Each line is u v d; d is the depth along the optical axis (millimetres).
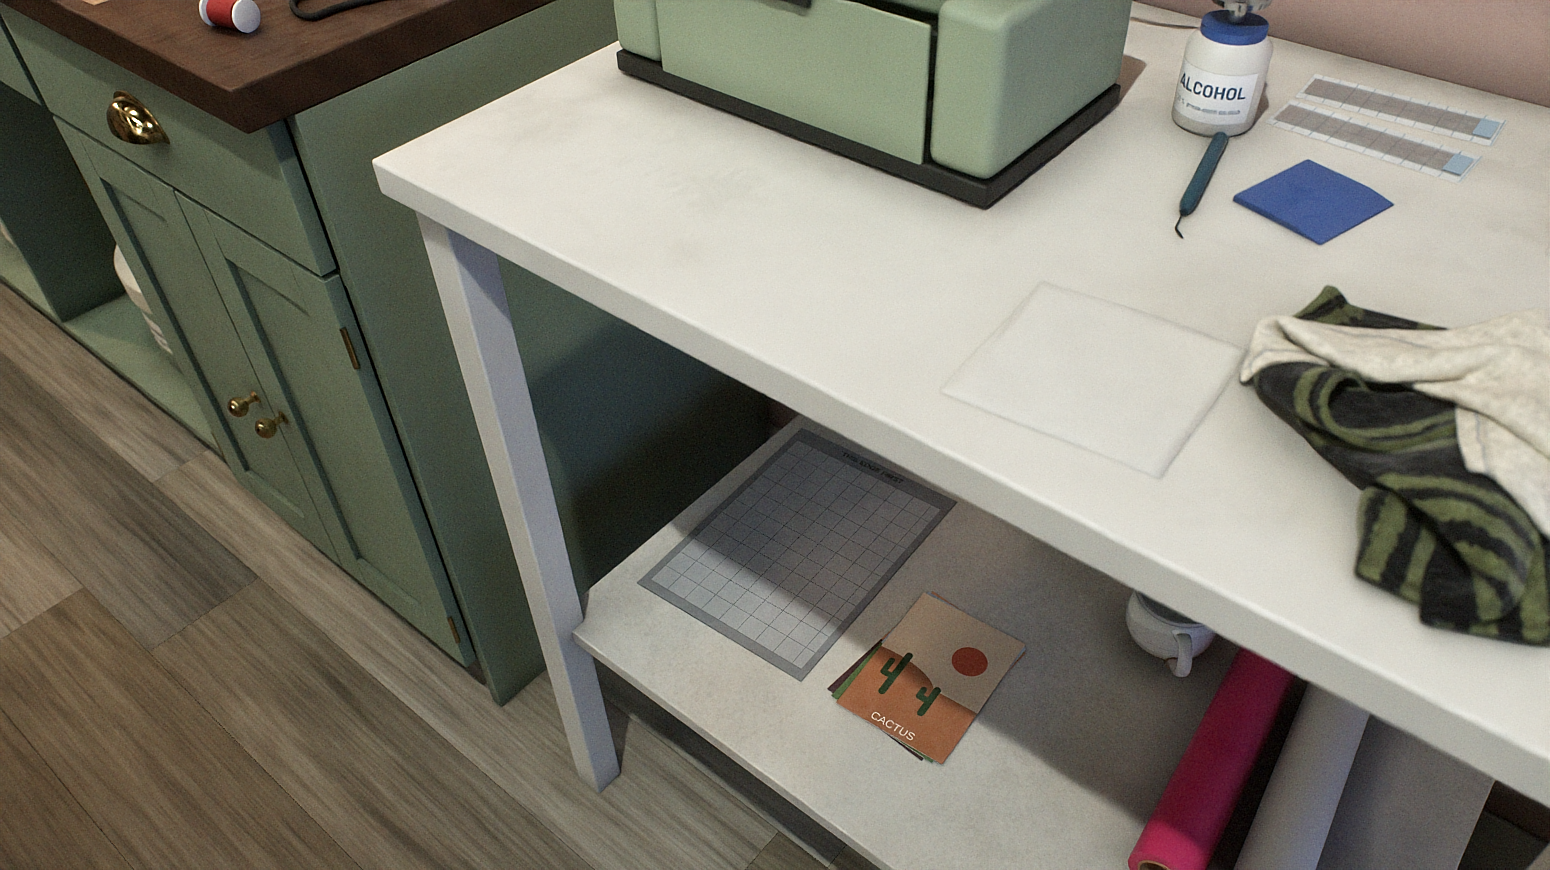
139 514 1861
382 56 1005
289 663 1634
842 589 1290
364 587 1733
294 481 1548
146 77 1015
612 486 1549
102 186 1374
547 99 929
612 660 1230
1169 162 827
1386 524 544
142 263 1449
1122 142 850
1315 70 925
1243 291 711
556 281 784
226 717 1571
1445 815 1072
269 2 1043
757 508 1386
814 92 825
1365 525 549
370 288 1102
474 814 1453
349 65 984
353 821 1451
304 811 1464
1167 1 1018
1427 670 504
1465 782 1095
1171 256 740
